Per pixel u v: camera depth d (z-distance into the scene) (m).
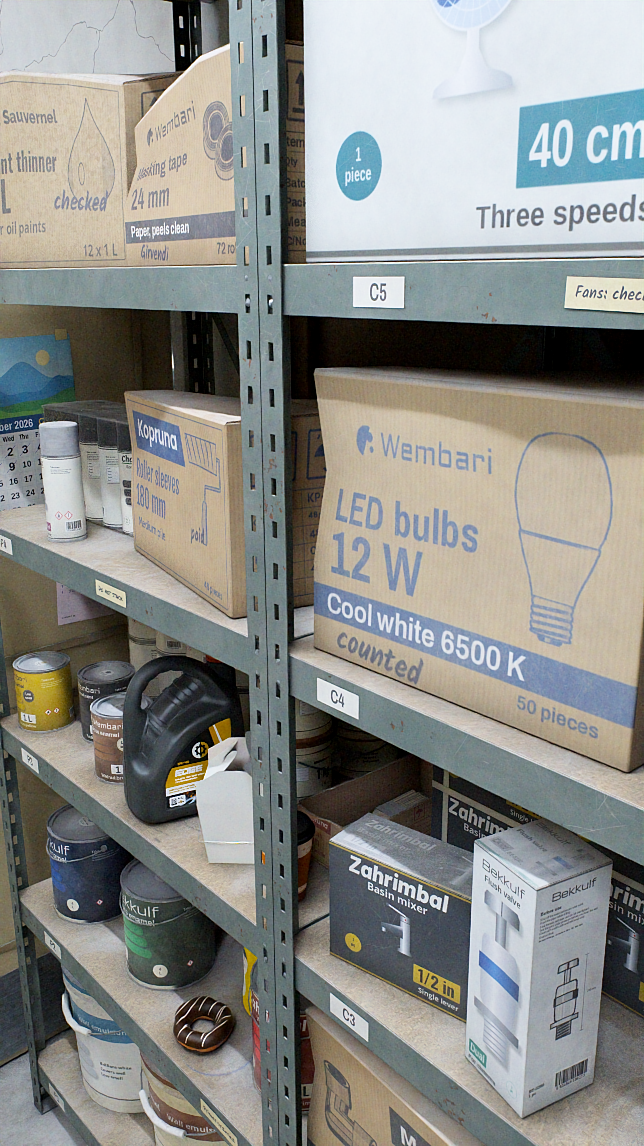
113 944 1.946
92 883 1.980
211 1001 1.745
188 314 2.085
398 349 1.860
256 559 1.290
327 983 1.252
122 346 2.202
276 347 1.077
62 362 2.110
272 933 1.322
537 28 0.807
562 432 0.878
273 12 0.980
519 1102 1.043
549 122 0.816
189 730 1.582
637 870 1.148
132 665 1.926
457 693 1.030
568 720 0.928
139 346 2.226
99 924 2.006
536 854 1.022
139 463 1.551
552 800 0.908
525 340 1.491
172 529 1.455
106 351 2.177
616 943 1.193
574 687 0.915
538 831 1.062
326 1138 1.374
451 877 1.172
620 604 0.863
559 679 0.927
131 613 1.460
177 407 1.363
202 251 1.246
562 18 0.789
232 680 1.646
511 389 0.908
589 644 0.895
